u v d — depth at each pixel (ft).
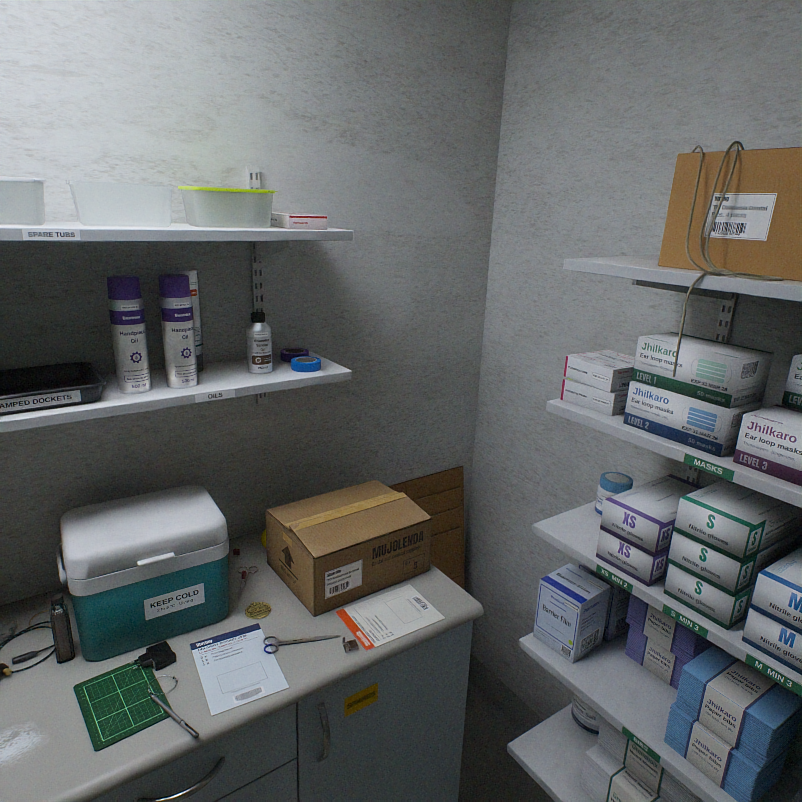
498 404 6.623
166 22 4.162
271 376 4.626
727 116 4.281
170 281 4.032
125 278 3.892
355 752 4.473
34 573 4.675
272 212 4.663
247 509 5.577
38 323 4.222
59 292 4.240
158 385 4.313
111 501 4.480
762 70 4.068
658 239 4.823
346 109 5.049
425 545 5.066
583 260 3.878
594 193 5.237
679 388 3.590
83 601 3.907
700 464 3.417
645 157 4.813
